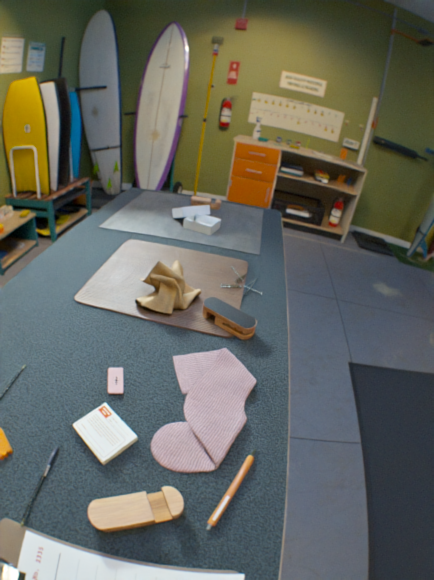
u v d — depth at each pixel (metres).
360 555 0.745
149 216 0.997
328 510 0.930
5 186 2.051
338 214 3.063
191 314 0.614
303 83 2.563
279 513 0.313
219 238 0.923
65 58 2.064
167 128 2.719
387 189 3.112
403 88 2.327
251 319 0.580
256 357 0.547
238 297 0.685
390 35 1.957
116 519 0.255
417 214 3.204
